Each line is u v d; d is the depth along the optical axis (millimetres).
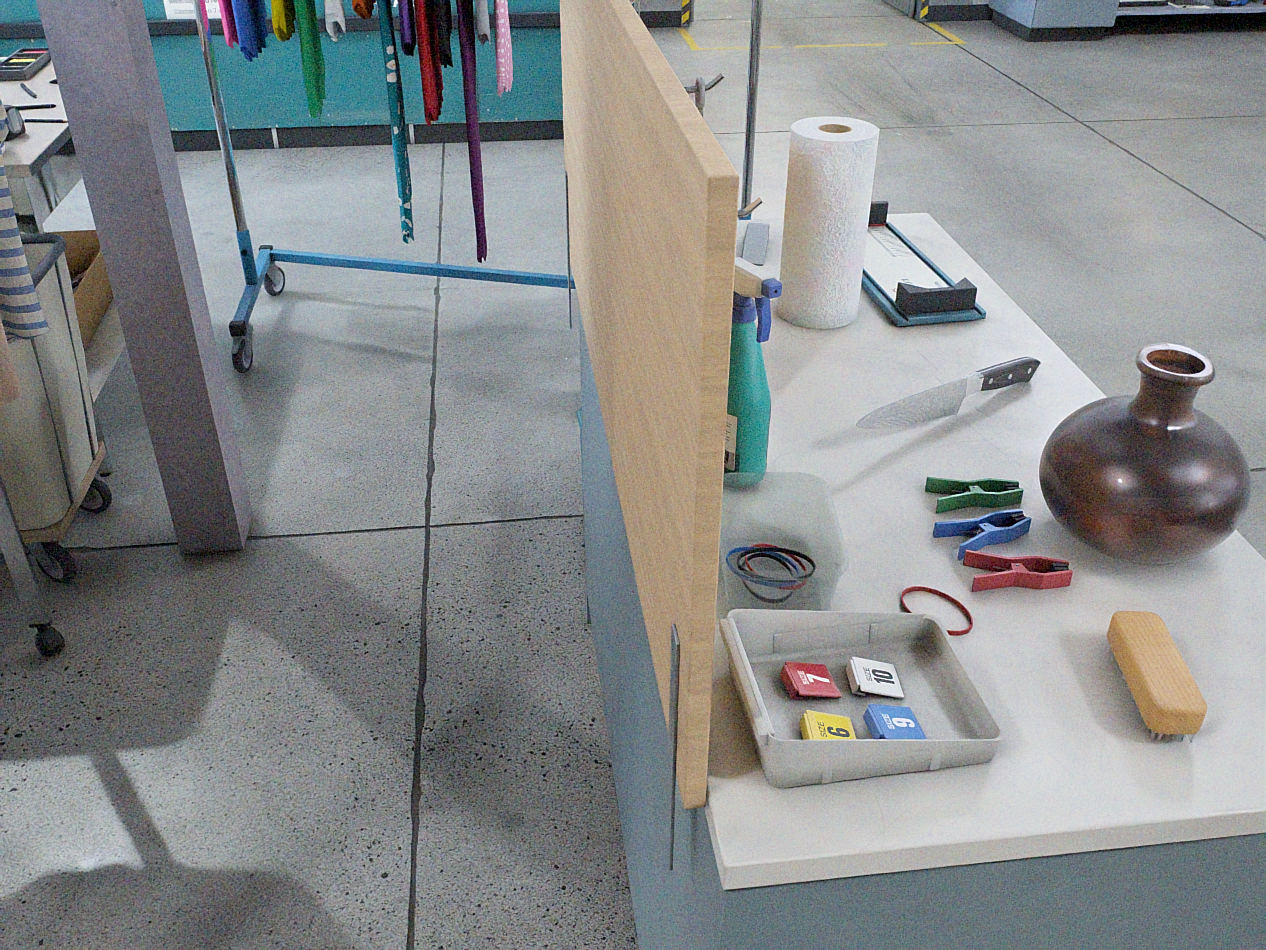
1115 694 1007
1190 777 927
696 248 683
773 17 7606
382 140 5190
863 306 1690
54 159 2656
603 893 1848
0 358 1793
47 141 2549
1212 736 965
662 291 836
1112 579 1144
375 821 1968
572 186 1687
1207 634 1075
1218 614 1100
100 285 3257
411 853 1912
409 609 2444
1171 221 4432
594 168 1314
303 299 3780
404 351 3465
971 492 1242
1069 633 1075
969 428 1393
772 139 5306
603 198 1231
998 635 1072
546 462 2941
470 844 1928
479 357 3434
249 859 1900
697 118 726
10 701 2206
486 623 2407
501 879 1869
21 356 2211
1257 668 1036
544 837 1941
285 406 3178
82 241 3431
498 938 1778
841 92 6008
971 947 956
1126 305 3774
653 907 1416
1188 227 4379
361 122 5106
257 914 1812
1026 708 992
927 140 5305
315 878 1869
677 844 1138
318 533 2677
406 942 1771
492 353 3457
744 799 905
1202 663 1041
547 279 3543
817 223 1544
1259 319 3688
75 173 2784
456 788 2030
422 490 2829
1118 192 4712
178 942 1769
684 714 866
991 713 944
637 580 1140
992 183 4799
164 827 1955
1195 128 5491
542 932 1787
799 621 1026
